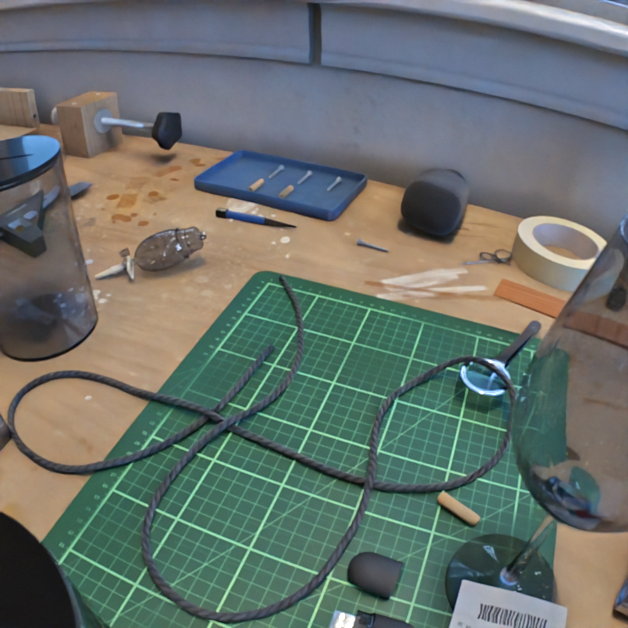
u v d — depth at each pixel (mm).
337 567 289
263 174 703
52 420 367
